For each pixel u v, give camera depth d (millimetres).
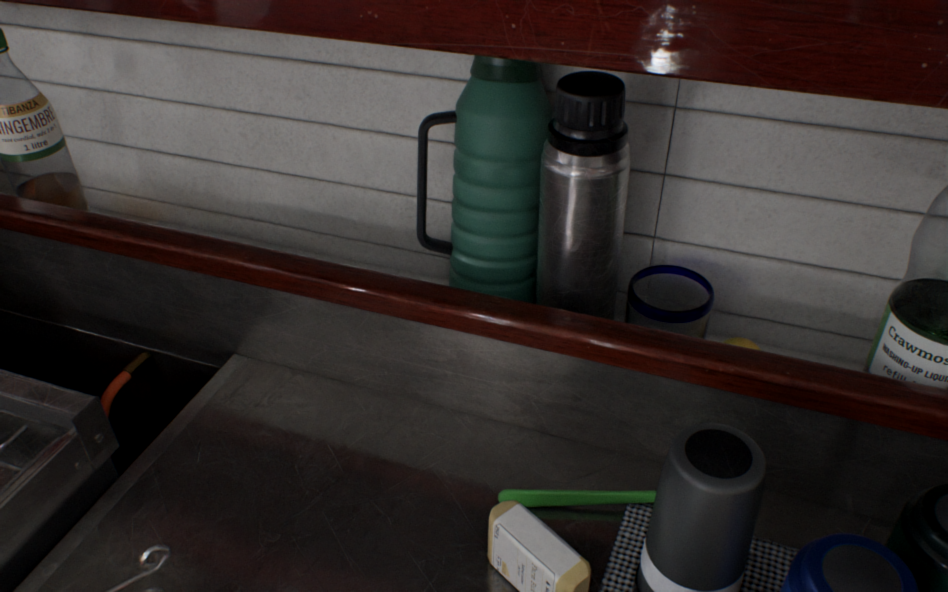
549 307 765
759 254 875
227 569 710
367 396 882
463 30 605
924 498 568
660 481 577
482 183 839
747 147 833
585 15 565
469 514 752
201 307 917
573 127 715
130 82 1081
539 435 830
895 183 797
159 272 908
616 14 557
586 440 817
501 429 838
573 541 725
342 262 1067
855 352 881
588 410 791
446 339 804
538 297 854
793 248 859
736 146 836
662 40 556
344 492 776
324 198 1046
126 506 768
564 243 779
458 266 900
